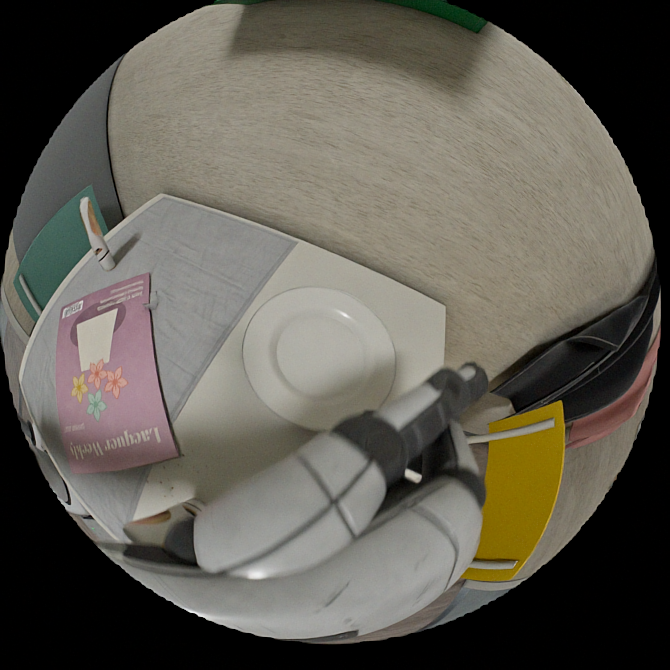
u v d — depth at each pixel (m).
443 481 0.054
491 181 0.233
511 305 0.363
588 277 0.232
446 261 0.359
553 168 0.165
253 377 0.244
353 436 0.066
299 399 0.246
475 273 0.352
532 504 0.196
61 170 0.180
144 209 0.382
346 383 0.281
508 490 0.277
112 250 0.301
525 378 0.432
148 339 0.239
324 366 0.288
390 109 0.215
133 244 0.322
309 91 0.220
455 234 0.317
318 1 0.074
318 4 0.082
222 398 0.238
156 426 0.188
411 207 0.314
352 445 0.063
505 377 0.523
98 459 0.129
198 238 0.364
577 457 0.444
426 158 0.250
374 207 0.336
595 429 0.338
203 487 0.174
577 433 0.439
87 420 0.149
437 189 0.278
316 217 0.385
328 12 0.099
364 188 0.318
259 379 0.246
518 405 0.473
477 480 0.053
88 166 0.291
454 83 0.153
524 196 0.222
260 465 0.207
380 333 0.321
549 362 0.368
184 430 0.203
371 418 0.073
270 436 0.228
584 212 0.171
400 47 0.135
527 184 0.207
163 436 0.185
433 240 0.341
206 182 0.387
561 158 0.145
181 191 0.421
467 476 0.055
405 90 0.187
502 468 0.333
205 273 0.325
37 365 0.131
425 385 0.094
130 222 0.350
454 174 0.251
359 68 0.178
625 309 0.155
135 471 0.151
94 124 0.201
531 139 0.157
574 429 0.470
